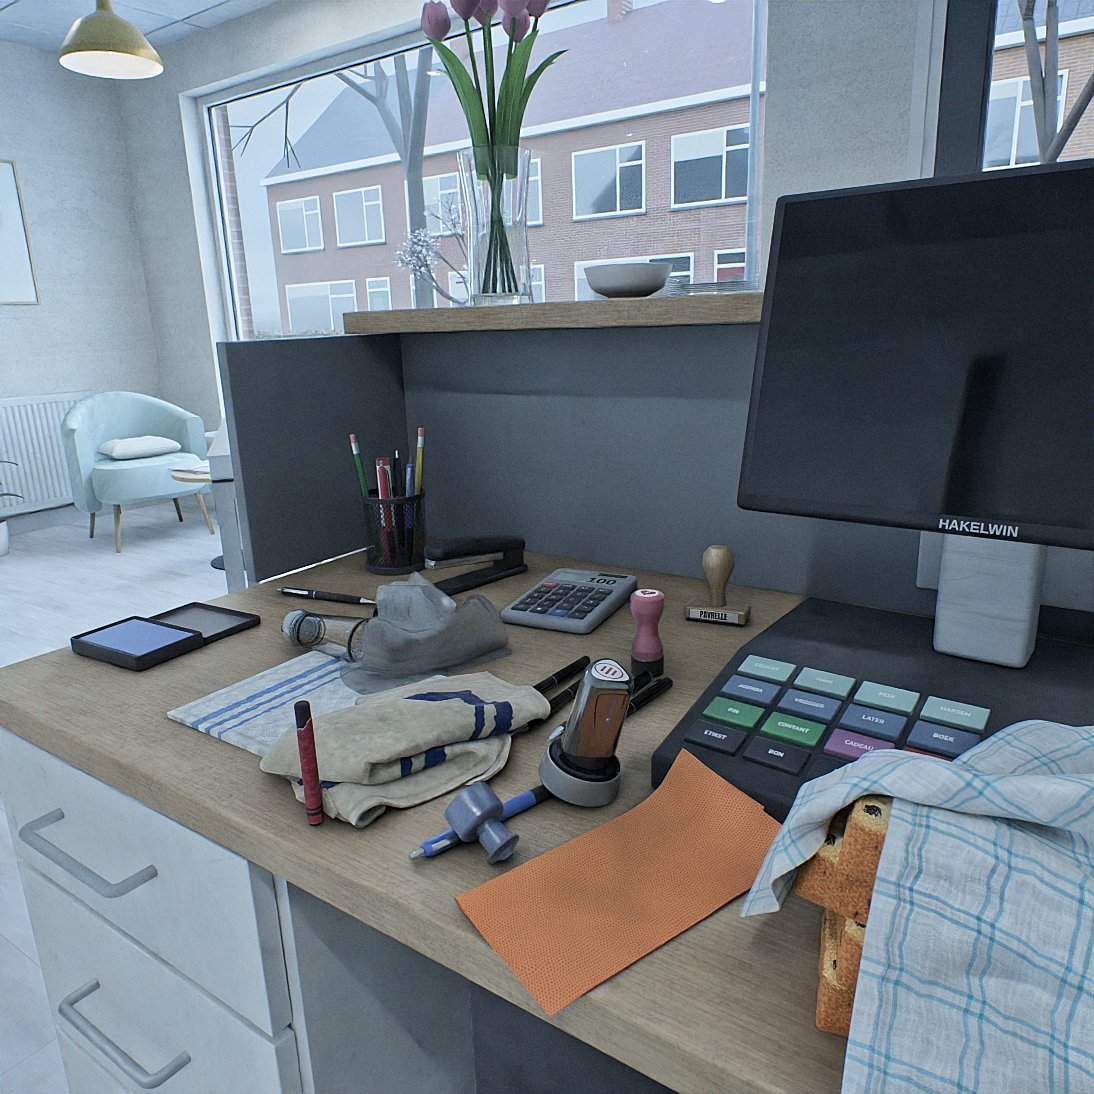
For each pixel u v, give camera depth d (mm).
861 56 2603
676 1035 362
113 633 832
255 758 609
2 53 4326
